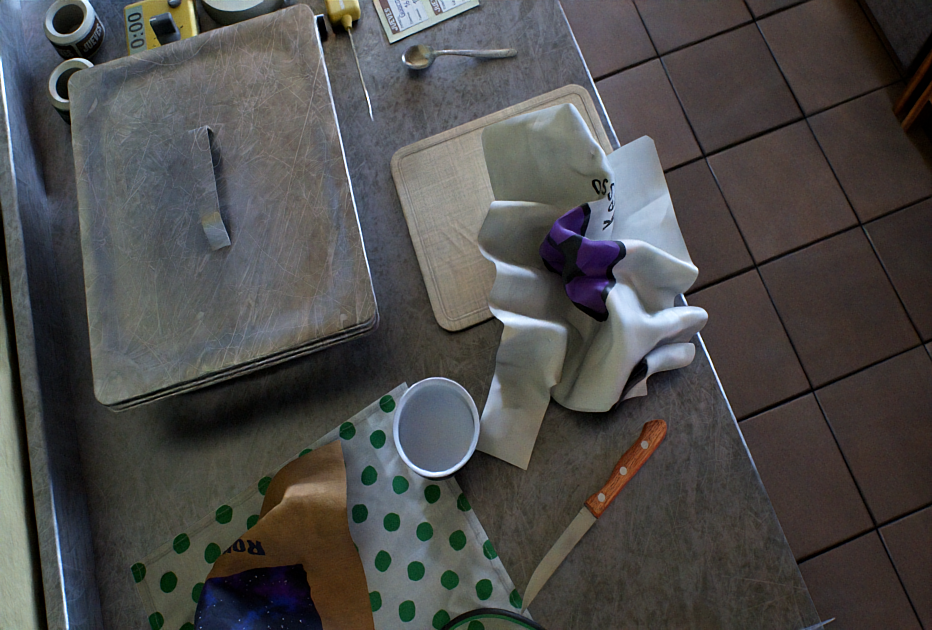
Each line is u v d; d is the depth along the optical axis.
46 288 0.824
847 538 1.546
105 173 0.802
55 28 0.943
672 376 0.787
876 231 1.751
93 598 0.734
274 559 0.713
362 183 0.878
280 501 0.752
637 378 0.746
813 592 1.517
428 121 0.899
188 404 0.806
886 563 1.526
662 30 1.956
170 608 0.741
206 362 0.727
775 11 1.955
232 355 0.727
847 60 1.897
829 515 1.560
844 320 1.688
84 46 0.939
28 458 0.747
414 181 0.870
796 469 1.593
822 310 1.698
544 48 0.923
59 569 0.691
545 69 0.913
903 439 1.600
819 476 1.586
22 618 0.662
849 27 1.927
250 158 0.798
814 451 1.602
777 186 1.800
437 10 0.947
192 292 0.753
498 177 0.840
